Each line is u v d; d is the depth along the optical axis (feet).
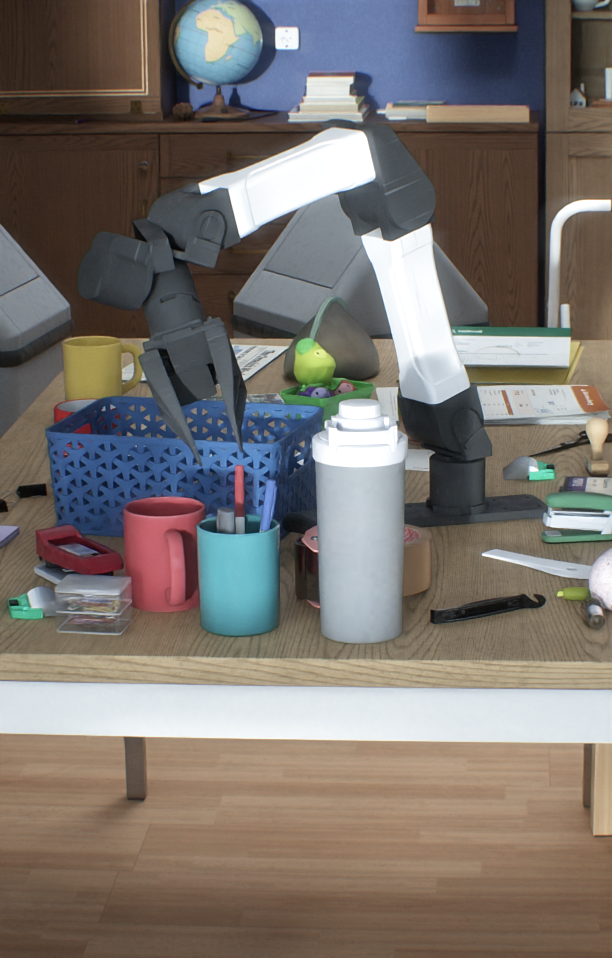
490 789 13.125
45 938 11.306
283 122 22.242
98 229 22.545
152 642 7.679
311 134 22.188
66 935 11.339
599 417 9.693
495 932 11.327
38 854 12.300
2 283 14.735
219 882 11.944
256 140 22.240
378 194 8.545
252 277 15.440
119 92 22.446
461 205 22.234
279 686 7.708
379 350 12.288
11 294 14.733
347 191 8.687
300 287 14.945
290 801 12.993
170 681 7.555
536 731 7.678
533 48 23.071
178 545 7.838
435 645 7.618
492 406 10.855
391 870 12.067
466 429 8.911
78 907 11.655
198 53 22.349
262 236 22.443
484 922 11.440
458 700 7.673
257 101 23.393
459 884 11.884
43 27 22.358
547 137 22.142
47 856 12.274
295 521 8.625
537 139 22.041
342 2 23.109
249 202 8.217
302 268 15.063
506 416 10.647
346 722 7.719
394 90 23.268
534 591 8.172
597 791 12.381
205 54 22.331
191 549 7.974
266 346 12.326
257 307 15.176
